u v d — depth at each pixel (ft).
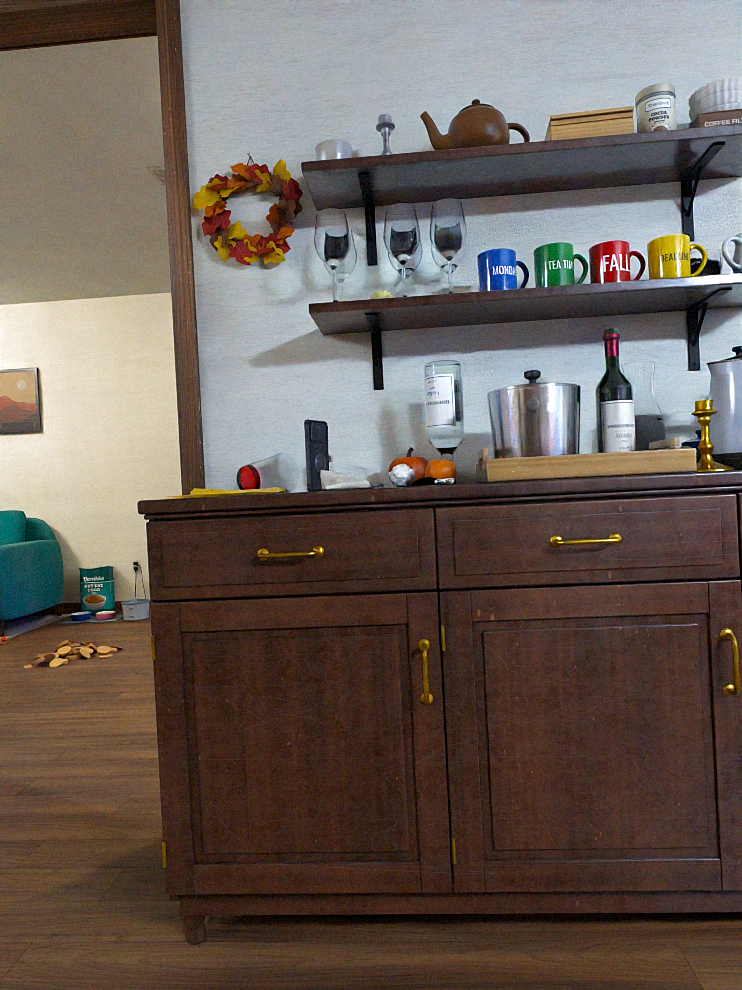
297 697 4.047
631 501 3.887
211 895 4.201
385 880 4.018
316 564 4.011
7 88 8.514
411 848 4.026
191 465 5.481
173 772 4.100
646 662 3.899
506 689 3.958
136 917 4.578
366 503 4.035
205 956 4.154
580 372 5.304
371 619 4.004
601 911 4.033
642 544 3.876
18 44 5.970
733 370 4.279
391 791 4.014
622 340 5.278
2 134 9.556
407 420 5.405
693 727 3.885
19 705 9.618
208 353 5.513
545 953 4.028
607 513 3.897
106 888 4.941
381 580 3.995
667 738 3.896
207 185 5.399
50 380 17.498
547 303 4.812
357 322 5.079
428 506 4.039
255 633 4.076
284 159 5.448
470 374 5.365
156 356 17.291
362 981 3.875
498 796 3.969
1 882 5.091
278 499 4.026
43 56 7.943
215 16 5.472
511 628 3.967
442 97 5.352
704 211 5.222
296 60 5.430
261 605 4.050
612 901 4.028
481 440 5.366
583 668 3.925
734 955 3.931
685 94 5.220
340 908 4.145
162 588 4.090
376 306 4.723
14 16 5.628
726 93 4.693
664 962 3.904
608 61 5.258
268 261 5.387
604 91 5.263
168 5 5.444
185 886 4.104
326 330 5.281
